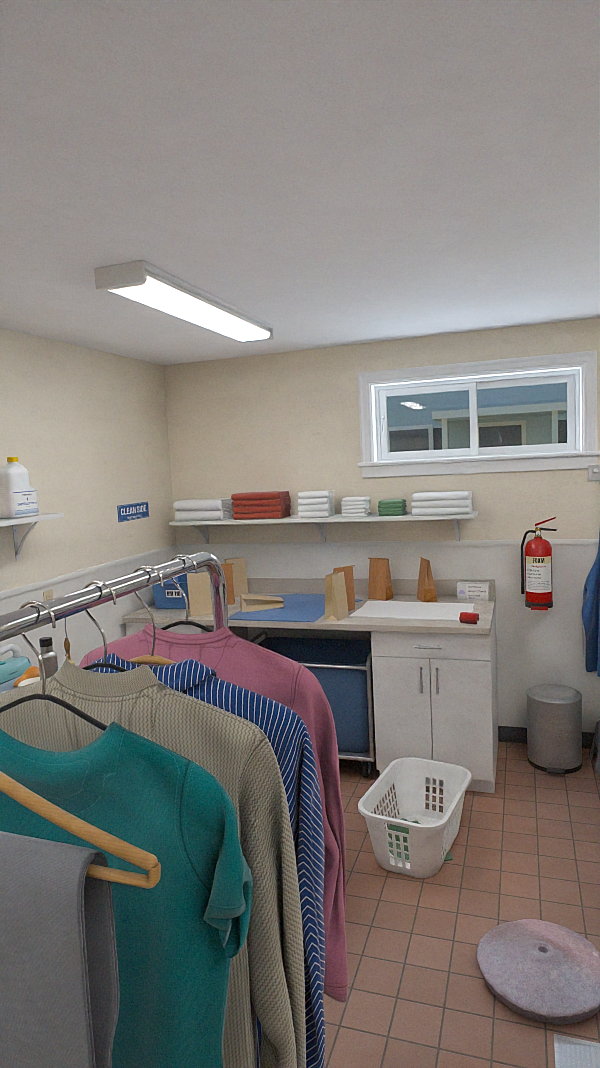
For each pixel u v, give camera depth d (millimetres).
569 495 3693
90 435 3641
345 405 4035
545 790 3377
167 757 682
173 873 684
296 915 794
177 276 2363
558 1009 1983
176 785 675
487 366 3732
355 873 2785
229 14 997
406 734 3411
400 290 2734
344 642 4022
